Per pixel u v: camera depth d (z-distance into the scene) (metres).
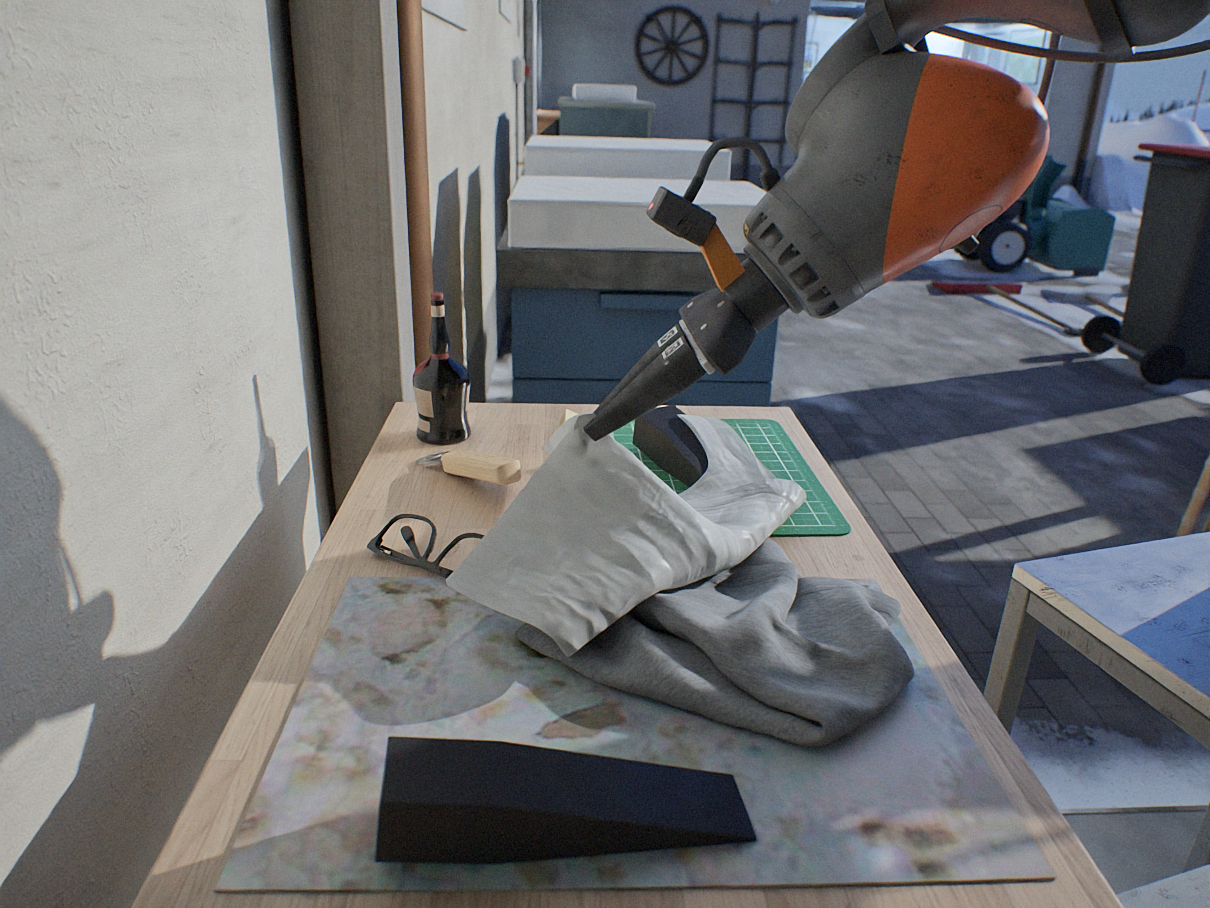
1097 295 5.647
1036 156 0.578
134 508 0.644
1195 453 3.283
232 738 0.542
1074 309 5.479
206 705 0.779
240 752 0.531
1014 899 0.449
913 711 0.583
